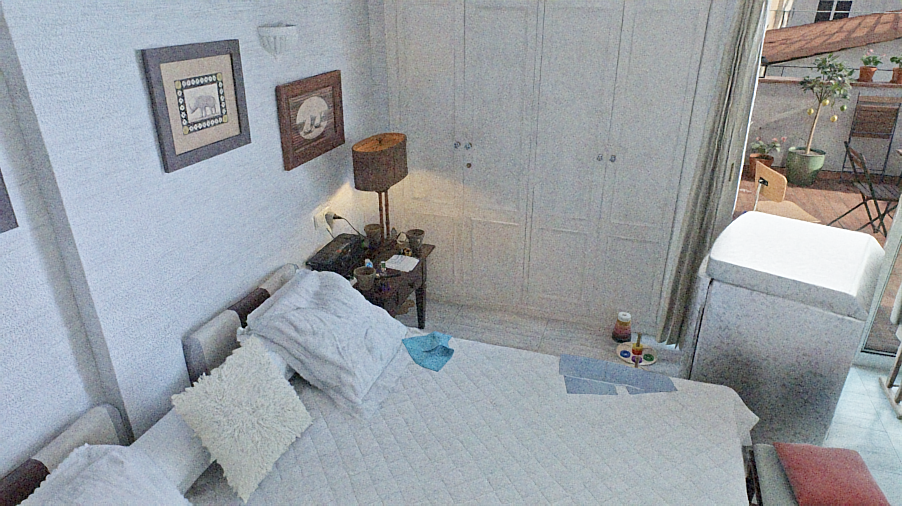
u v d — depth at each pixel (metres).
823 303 2.341
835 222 5.519
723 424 2.238
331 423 2.237
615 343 3.685
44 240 1.758
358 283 3.090
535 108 3.413
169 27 2.094
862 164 4.738
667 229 3.472
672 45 3.069
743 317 2.540
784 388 2.539
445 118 3.604
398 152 3.234
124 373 2.013
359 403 2.301
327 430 2.203
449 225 3.900
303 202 3.078
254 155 2.641
